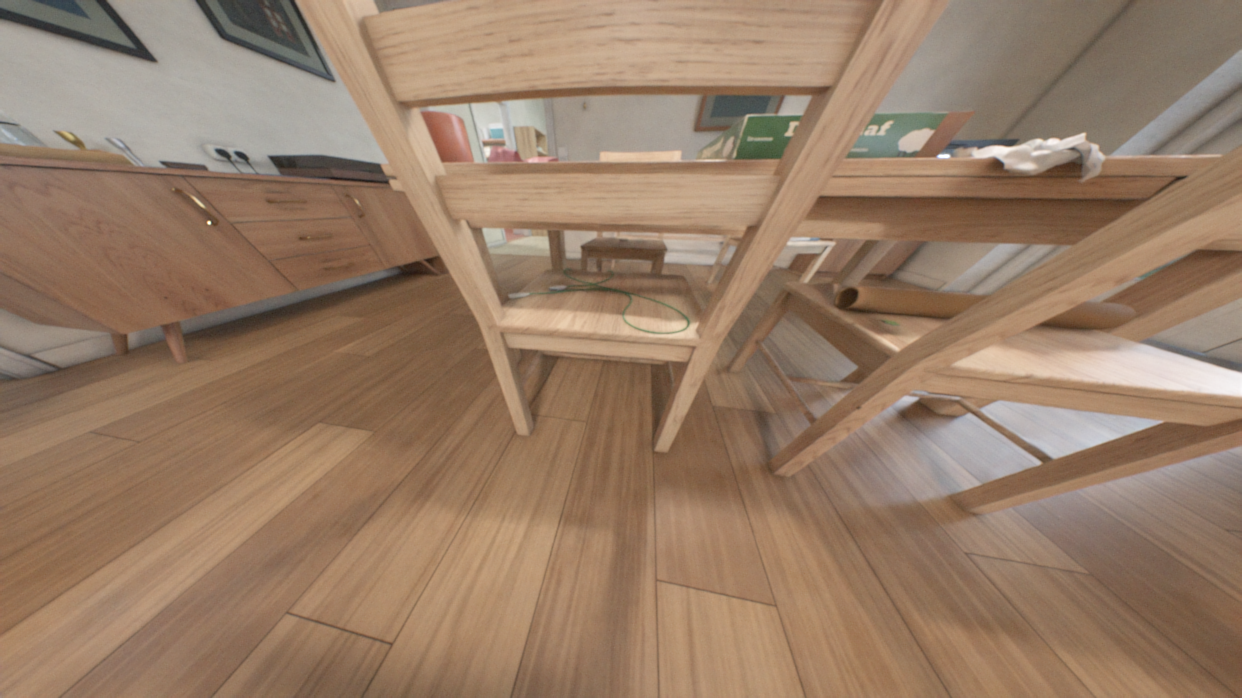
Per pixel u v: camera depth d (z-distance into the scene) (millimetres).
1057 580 410
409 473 557
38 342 840
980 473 573
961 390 347
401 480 542
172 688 309
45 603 373
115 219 733
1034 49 1347
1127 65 1196
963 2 1283
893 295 434
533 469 568
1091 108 1277
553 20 151
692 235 2324
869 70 153
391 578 402
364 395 776
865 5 141
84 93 850
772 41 151
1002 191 340
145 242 782
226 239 934
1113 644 350
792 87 167
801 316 586
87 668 322
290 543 441
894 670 328
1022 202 387
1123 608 382
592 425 683
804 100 1612
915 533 466
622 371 903
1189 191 176
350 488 526
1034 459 607
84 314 715
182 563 415
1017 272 1564
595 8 146
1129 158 302
